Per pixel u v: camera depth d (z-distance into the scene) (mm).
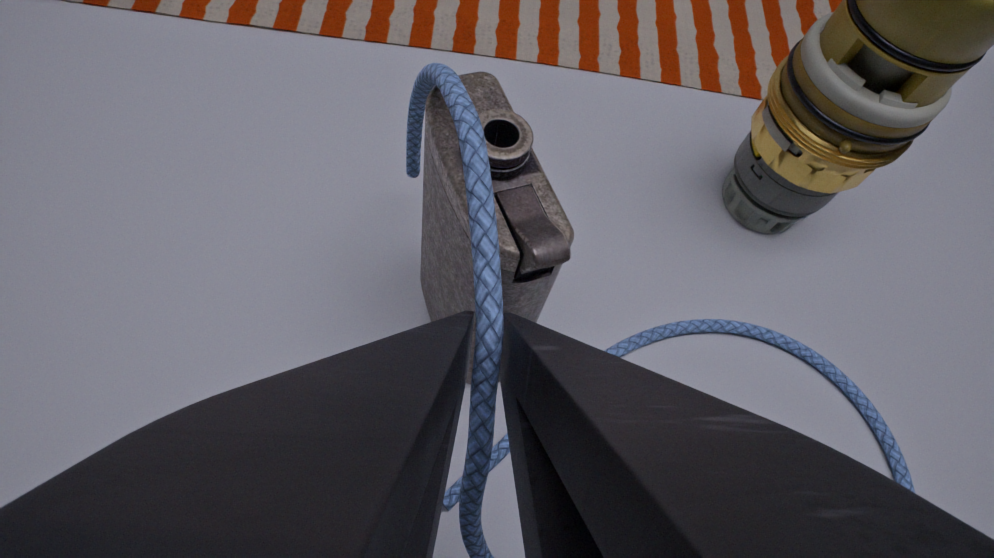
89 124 210
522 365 86
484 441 102
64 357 173
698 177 235
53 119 209
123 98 217
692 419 56
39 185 197
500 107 131
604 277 209
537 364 76
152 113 216
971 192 251
